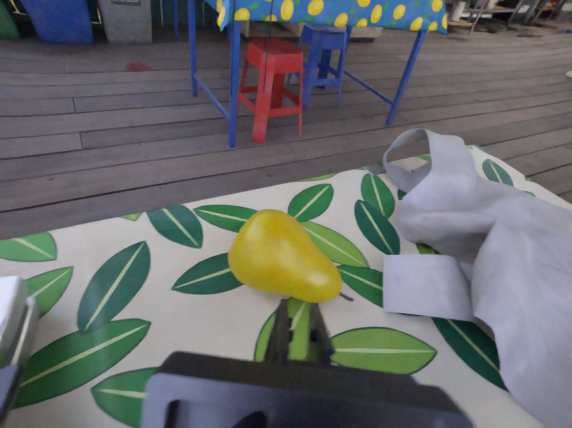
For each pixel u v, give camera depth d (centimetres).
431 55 386.0
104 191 143.3
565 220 42.4
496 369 26.6
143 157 164.8
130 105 200.6
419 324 28.6
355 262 32.7
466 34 506.7
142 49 269.8
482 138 238.9
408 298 28.4
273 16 144.8
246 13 139.3
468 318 27.1
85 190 142.1
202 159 170.9
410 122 241.4
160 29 313.6
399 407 10.4
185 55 273.3
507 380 24.9
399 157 202.2
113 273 27.8
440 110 266.5
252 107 183.1
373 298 29.8
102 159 159.0
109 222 31.8
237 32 145.3
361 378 12.0
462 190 42.8
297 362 13.4
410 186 43.3
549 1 679.7
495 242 26.9
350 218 37.5
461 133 239.9
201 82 202.3
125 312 25.5
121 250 29.7
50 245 29.0
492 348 27.9
